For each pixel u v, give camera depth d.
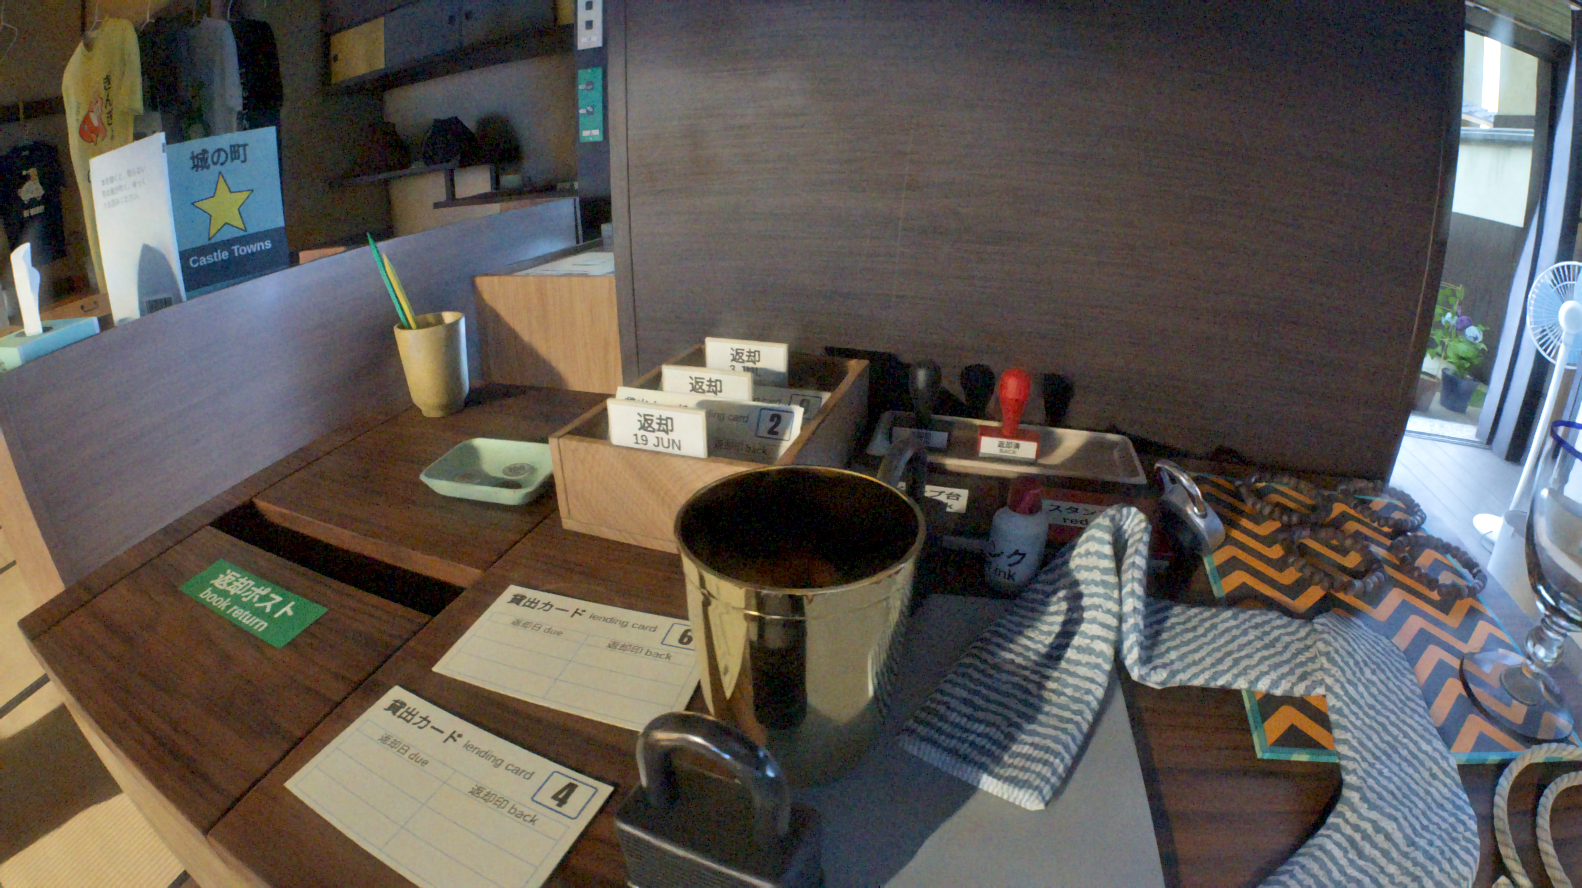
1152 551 0.362
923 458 0.323
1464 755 0.202
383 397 1.070
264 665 0.274
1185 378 0.510
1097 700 0.263
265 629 0.299
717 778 0.184
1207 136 0.435
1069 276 0.508
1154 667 0.283
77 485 0.514
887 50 0.478
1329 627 0.277
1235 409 0.506
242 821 0.190
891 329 0.565
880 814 0.226
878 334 0.570
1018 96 0.466
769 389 0.475
